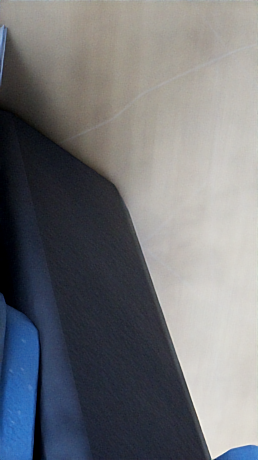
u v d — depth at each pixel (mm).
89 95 95
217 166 105
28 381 67
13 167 86
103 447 67
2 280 77
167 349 85
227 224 111
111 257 89
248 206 110
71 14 89
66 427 66
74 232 86
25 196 83
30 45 90
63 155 95
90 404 69
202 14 92
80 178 95
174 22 92
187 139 102
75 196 91
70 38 90
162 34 93
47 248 80
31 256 78
